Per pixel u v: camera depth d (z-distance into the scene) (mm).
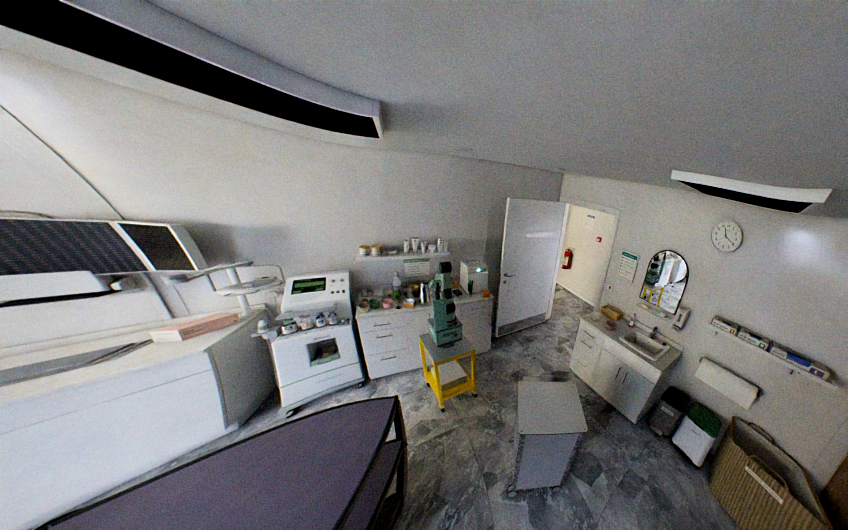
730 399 1691
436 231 2540
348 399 1795
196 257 1434
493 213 2932
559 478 1377
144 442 1443
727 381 1618
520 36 217
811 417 1371
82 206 1347
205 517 731
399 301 2163
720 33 166
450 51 257
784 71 197
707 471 1684
